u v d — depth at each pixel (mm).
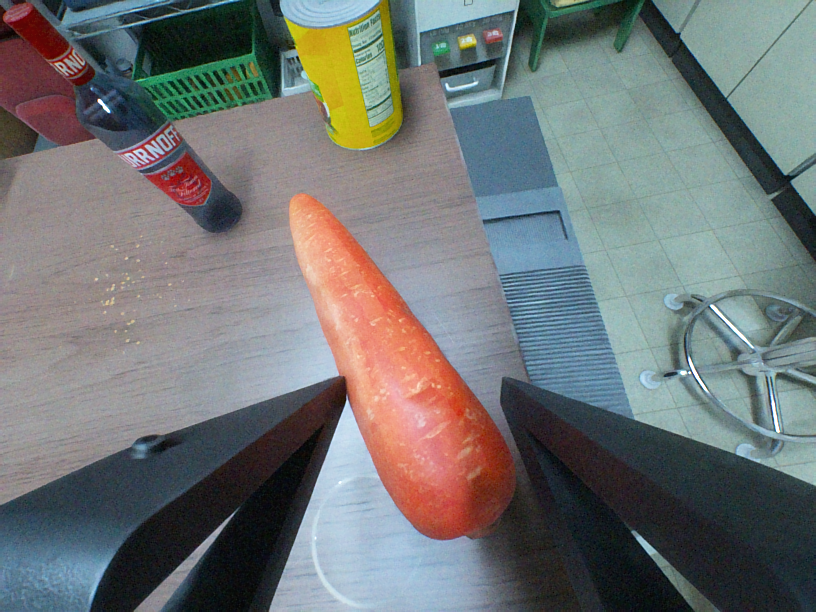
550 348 428
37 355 269
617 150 1104
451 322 237
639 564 63
